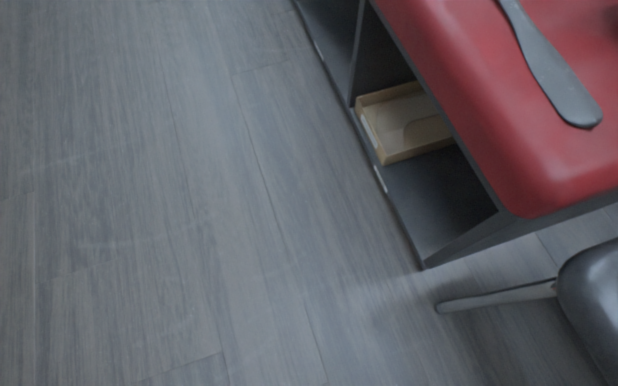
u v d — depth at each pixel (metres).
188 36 0.965
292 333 0.639
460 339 0.628
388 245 0.704
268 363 0.619
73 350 0.634
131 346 0.635
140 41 0.961
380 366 0.613
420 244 0.635
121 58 0.936
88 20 1.001
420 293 0.664
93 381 0.612
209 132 0.829
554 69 0.319
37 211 0.752
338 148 0.803
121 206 0.753
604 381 0.596
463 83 0.346
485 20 0.356
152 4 1.024
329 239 0.712
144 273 0.691
